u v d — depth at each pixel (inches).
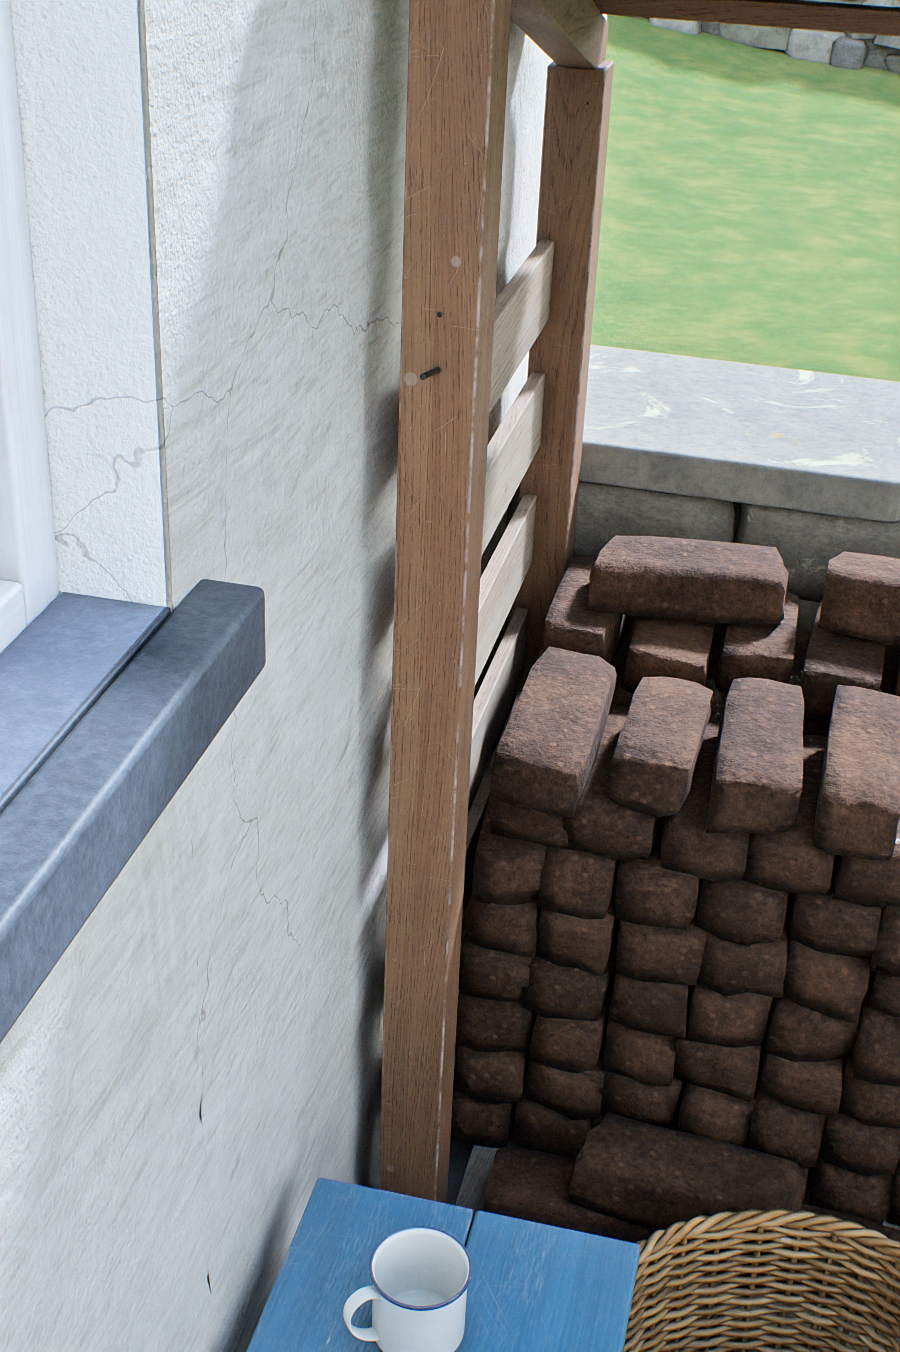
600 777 75.88
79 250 39.96
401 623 62.89
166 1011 47.89
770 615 82.43
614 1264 61.08
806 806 74.46
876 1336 71.81
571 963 78.63
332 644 59.88
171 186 39.64
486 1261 60.98
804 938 75.37
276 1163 63.26
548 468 86.67
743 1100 80.44
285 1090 63.00
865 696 77.04
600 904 76.36
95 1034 42.71
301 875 60.51
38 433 41.98
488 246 56.27
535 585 90.04
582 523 91.77
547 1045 80.93
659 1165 76.64
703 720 74.91
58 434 42.48
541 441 86.05
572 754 72.84
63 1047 40.51
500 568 79.67
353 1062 74.69
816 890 73.89
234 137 43.15
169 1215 51.43
